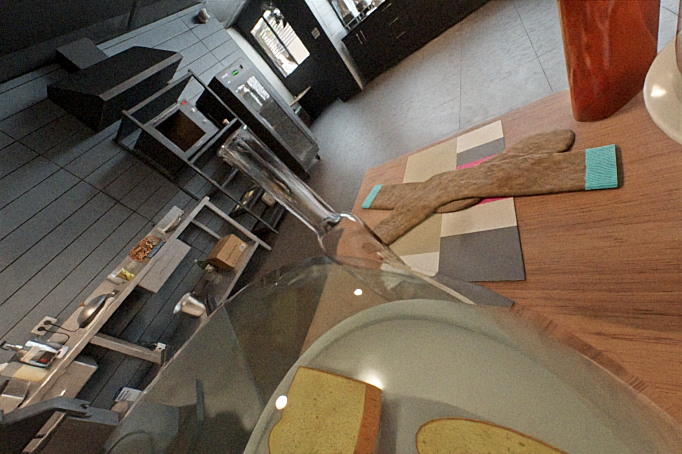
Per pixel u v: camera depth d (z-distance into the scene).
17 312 1.824
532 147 0.324
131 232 2.406
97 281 2.167
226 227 3.116
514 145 0.345
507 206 0.297
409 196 0.407
